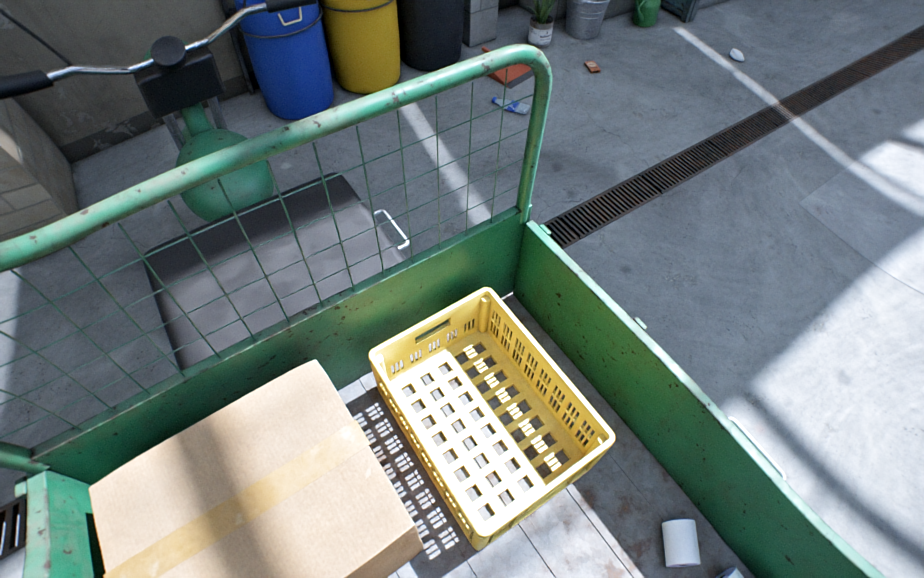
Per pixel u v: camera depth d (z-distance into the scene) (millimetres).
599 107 2654
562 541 942
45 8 1962
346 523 722
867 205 2267
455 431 1065
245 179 1218
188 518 717
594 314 983
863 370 1757
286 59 2280
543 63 747
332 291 1001
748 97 2759
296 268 1034
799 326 1870
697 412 842
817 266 2045
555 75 2825
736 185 2321
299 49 2271
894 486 1524
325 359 991
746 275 2012
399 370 1107
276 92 2425
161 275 1021
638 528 953
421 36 2652
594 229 2150
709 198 2266
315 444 788
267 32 2163
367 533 715
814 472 1541
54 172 2074
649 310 1910
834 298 1948
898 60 3014
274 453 779
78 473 796
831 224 2188
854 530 1446
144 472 755
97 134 2379
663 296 1949
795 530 741
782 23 3340
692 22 3269
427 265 961
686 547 870
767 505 775
